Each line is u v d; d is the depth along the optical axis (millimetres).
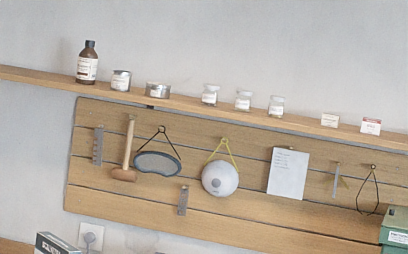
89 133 3328
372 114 3085
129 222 3327
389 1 3028
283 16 3124
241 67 3181
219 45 3192
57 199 3410
